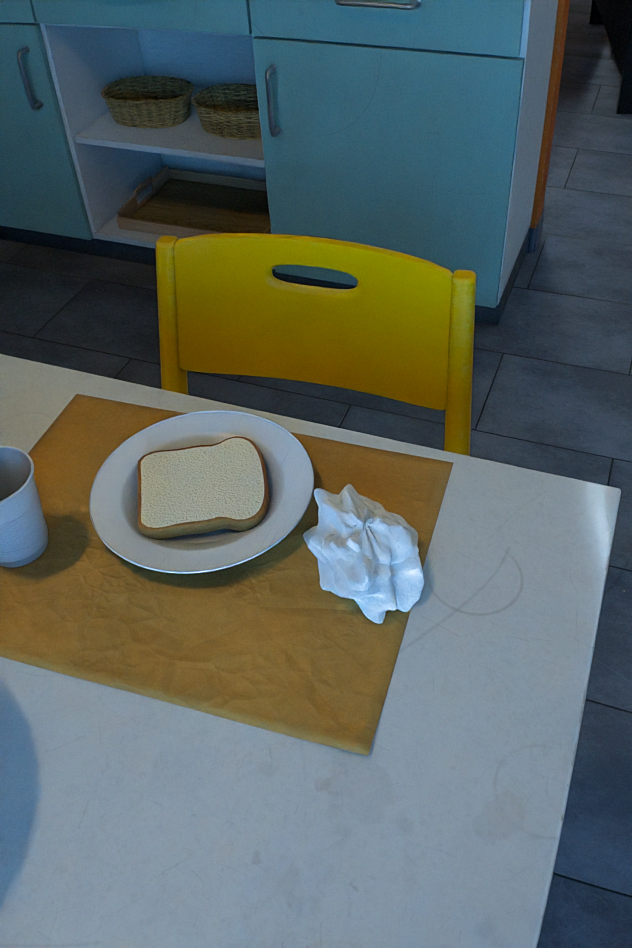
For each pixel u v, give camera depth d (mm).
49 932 512
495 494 756
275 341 1119
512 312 2246
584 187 2716
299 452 781
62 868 541
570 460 1839
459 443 1081
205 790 574
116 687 634
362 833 549
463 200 1941
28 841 554
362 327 1068
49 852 549
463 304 983
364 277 1030
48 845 552
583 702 608
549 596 674
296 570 704
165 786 578
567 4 2044
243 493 741
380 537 676
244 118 2137
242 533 722
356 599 665
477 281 2068
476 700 612
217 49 2367
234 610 678
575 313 2227
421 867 532
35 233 2586
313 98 1909
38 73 2122
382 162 1951
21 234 2610
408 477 776
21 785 583
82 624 677
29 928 514
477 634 652
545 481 765
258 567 709
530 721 599
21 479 723
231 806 566
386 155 1936
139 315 2321
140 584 702
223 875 534
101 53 2282
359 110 1889
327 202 2072
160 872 537
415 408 1988
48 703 628
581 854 1249
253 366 1146
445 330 1012
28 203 2426
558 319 2212
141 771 586
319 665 639
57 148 2259
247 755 591
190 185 2609
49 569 719
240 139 2187
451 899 517
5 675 647
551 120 2206
